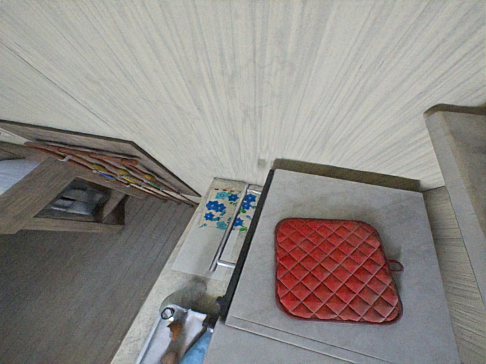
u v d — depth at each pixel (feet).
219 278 1.526
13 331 3.491
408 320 0.738
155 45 0.653
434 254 0.880
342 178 1.406
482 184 0.433
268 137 1.074
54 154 2.239
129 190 4.425
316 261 0.838
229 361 0.677
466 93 0.579
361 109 0.729
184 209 4.918
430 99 0.625
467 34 0.442
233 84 0.747
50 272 4.074
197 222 1.812
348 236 0.901
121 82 0.885
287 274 0.809
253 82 0.716
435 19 0.429
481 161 0.473
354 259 0.840
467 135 0.530
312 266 0.826
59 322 3.559
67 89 1.043
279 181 1.138
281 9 0.474
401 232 0.944
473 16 0.411
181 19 0.550
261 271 0.848
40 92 1.140
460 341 0.846
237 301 0.783
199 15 0.529
